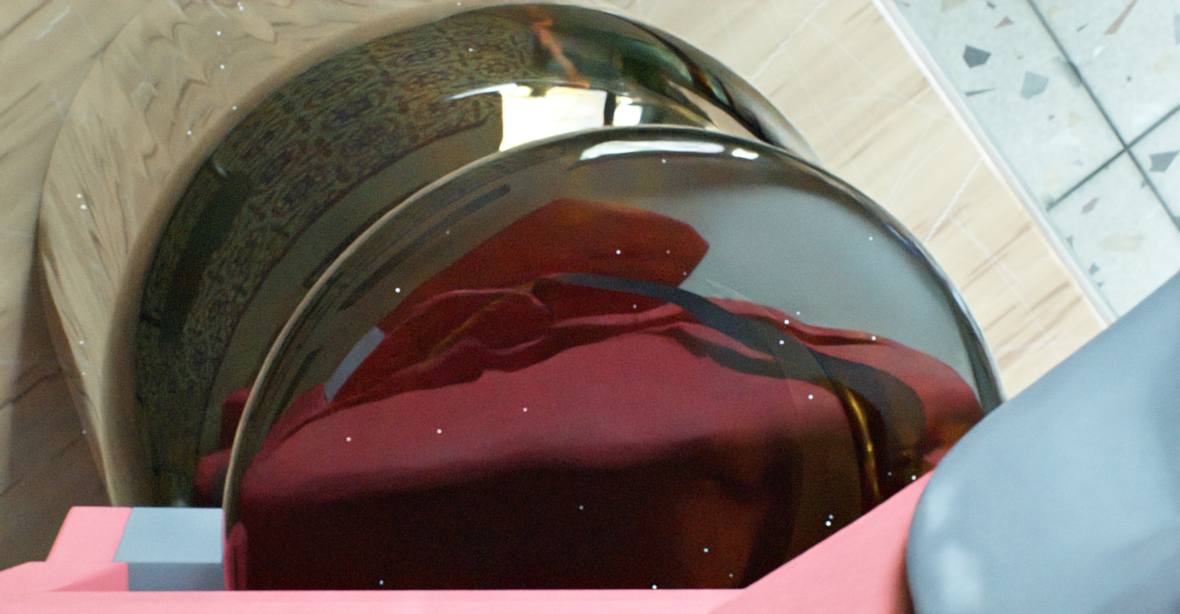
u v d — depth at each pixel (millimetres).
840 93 391
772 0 387
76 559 265
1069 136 1193
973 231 398
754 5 387
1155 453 114
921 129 394
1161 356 118
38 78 371
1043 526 110
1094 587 102
